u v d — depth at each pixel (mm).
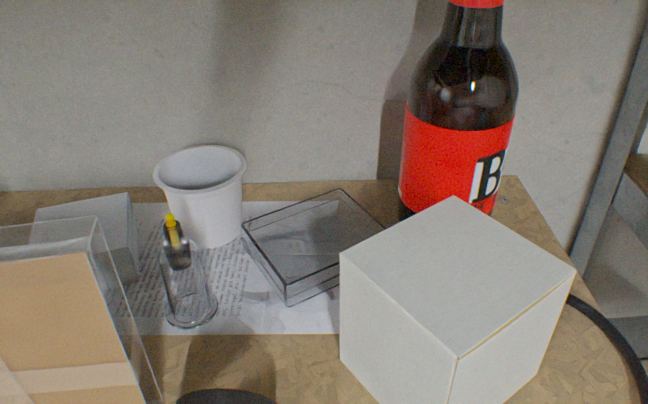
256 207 502
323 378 342
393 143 521
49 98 480
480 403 291
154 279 422
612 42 464
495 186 418
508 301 264
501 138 386
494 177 409
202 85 478
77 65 462
